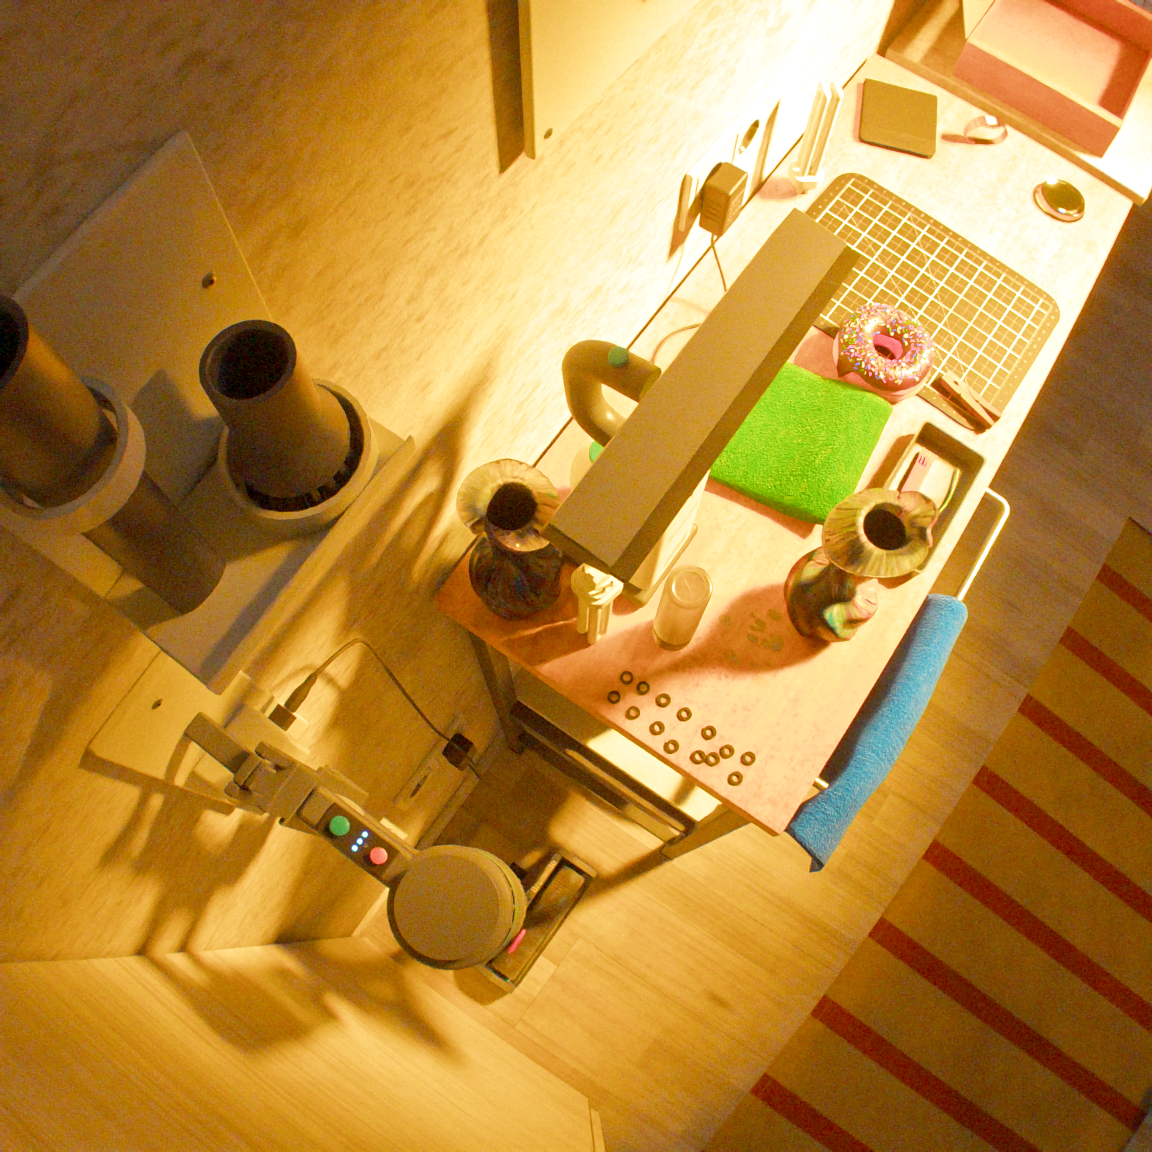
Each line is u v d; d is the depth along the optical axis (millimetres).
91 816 565
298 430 404
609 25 520
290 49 347
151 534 374
